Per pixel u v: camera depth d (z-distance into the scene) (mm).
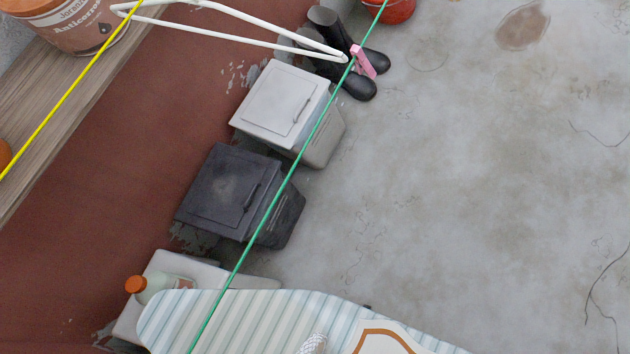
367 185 2351
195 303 1361
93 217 1636
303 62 2472
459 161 2388
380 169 2380
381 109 2502
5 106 1231
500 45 2632
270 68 2139
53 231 1522
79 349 1674
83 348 1700
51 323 1608
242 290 1373
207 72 1907
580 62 2583
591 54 2600
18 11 1115
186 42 1774
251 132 2026
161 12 1349
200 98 1914
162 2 894
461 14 2713
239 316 1346
